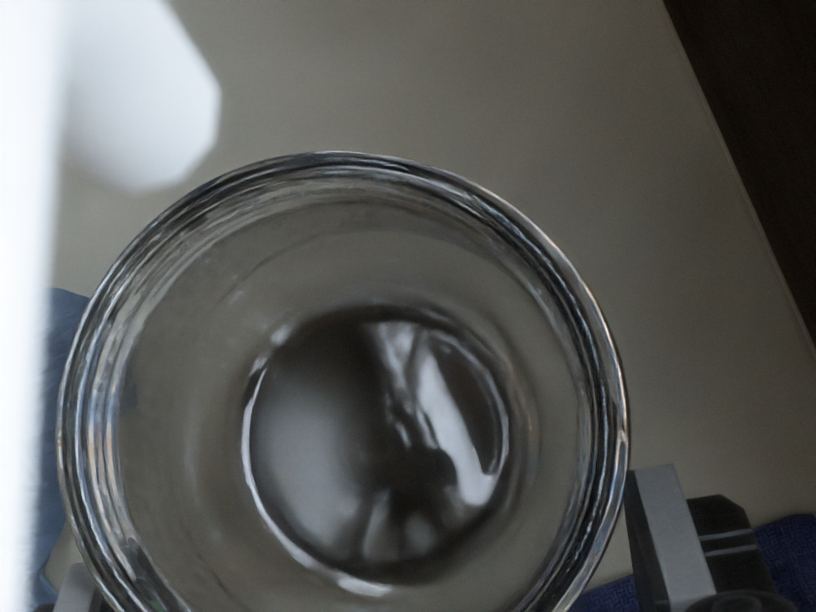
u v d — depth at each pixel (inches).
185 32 13.27
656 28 12.69
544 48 12.83
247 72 13.20
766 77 19.07
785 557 12.56
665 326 12.78
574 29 12.79
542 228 12.89
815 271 20.65
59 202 13.50
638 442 12.86
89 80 2.24
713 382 12.74
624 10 12.72
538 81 12.85
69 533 13.61
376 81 13.04
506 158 12.91
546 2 12.81
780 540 12.56
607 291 12.84
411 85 13.00
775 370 12.67
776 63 18.42
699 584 7.60
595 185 12.82
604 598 12.79
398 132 13.04
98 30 2.10
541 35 12.83
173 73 2.49
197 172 13.31
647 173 12.75
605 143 12.79
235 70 13.22
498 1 12.87
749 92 20.09
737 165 22.32
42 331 12.85
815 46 16.79
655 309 12.79
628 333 12.83
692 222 12.71
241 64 13.21
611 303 12.84
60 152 13.48
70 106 2.35
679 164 12.71
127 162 2.63
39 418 12.86
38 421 12.86
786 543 12.56
